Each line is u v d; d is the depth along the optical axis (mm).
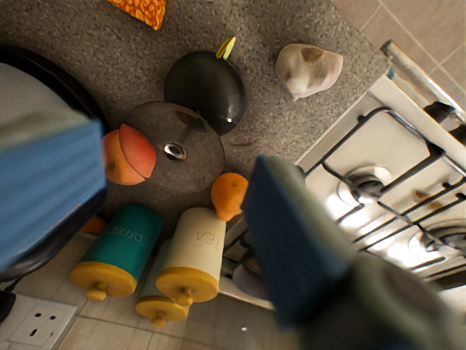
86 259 309
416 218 435
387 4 877
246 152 319
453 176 365
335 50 230
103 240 334
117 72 258
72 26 232
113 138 257
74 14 225
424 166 308
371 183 355
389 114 292
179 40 233
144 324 430
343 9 891
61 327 360
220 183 309
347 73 244
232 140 308
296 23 217
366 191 365
